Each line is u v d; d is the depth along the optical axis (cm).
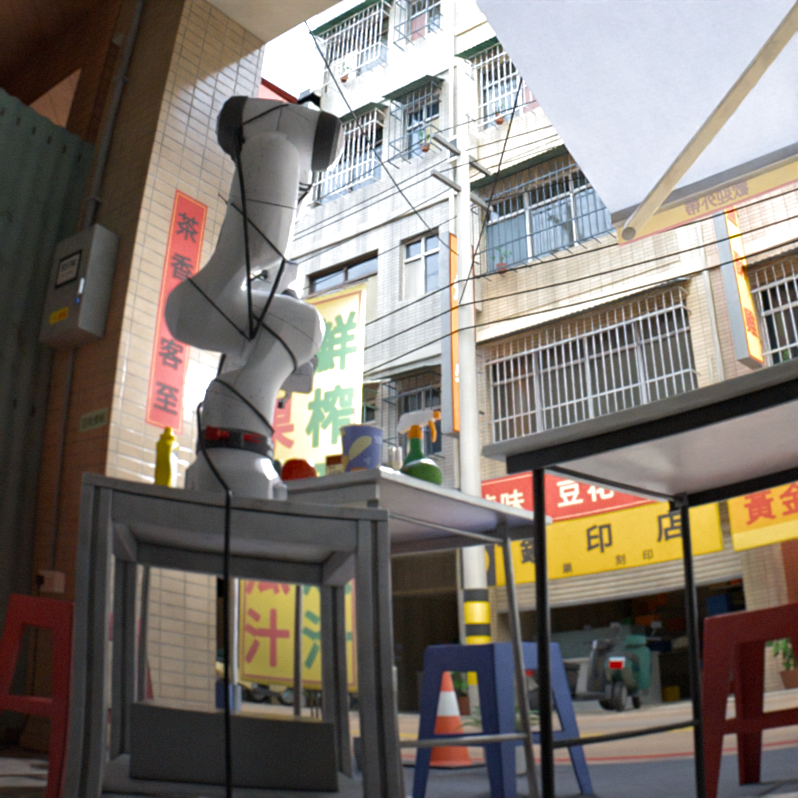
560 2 367.3
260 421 128.1
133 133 326.5
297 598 207.1
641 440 132.0
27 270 296.1
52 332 272.3
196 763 84.6
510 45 380.6
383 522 107.2
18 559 238.5
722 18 353.7
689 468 159.5
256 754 88.0
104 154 325.9
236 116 150.3
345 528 105.2
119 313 274.0
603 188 401.1
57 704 145.1
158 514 97.9
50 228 313.7
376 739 88.2
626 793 174.8
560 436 137.6
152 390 268.8
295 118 152.8
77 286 273.8
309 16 380.1
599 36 369.0
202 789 79.2
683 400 129.0
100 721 78.2
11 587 229.5
